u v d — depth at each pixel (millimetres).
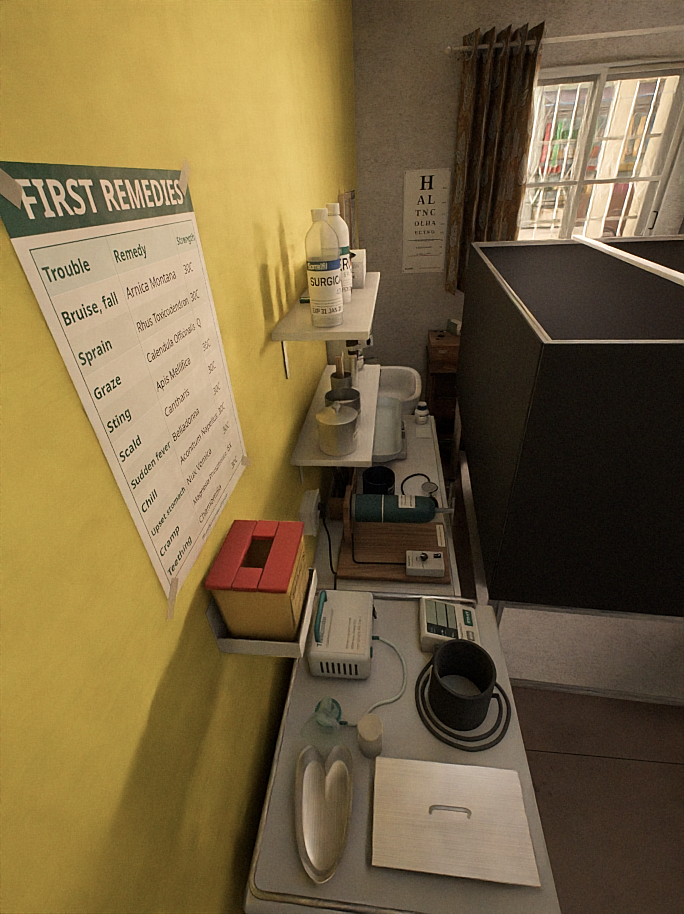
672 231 2565
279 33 879
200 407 545
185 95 496
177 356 486
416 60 2259
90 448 350
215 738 610
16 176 277
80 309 335
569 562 1175
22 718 289
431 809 655
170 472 474
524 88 2211
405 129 2427
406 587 1229
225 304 622
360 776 750
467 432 1942
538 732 1605
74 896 339
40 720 304
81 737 344
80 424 338
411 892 625
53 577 313
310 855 663
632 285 2156
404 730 808
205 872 583
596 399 905
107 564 373
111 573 378
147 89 421
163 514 461
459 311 2957
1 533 271
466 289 2220
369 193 2620
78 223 332
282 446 952
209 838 594
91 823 358
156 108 437
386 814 669
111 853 384
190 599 528
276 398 898
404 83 2316
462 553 2381
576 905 1225
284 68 921
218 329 597
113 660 383
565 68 2206
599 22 2110
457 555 2370
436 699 794
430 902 615
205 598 570
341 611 932
